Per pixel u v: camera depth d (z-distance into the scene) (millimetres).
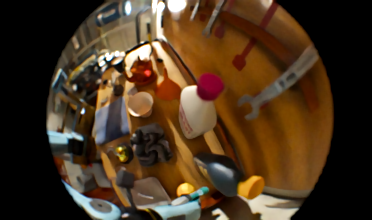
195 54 261
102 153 227
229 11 72
